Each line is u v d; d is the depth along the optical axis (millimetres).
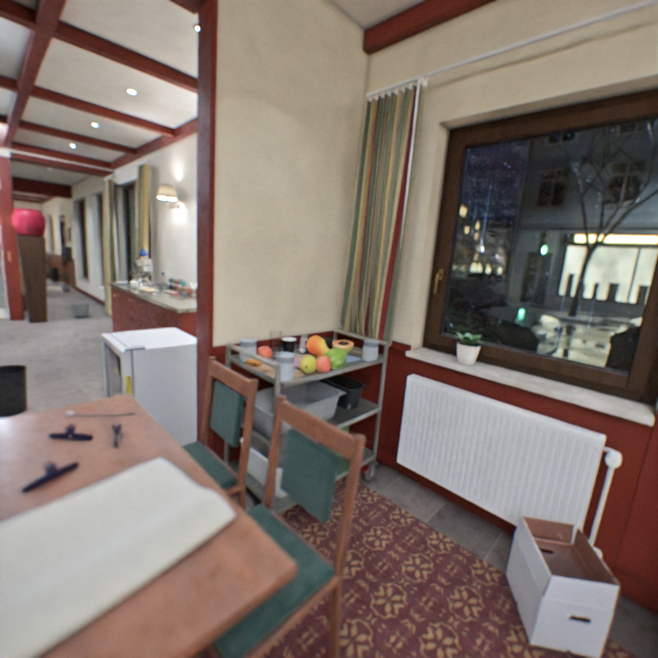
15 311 5767
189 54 2615
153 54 2646
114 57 2557
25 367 2823
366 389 2536
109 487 928
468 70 1836
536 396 1745
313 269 2270
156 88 3223
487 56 1645
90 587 632
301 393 2181
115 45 2529
